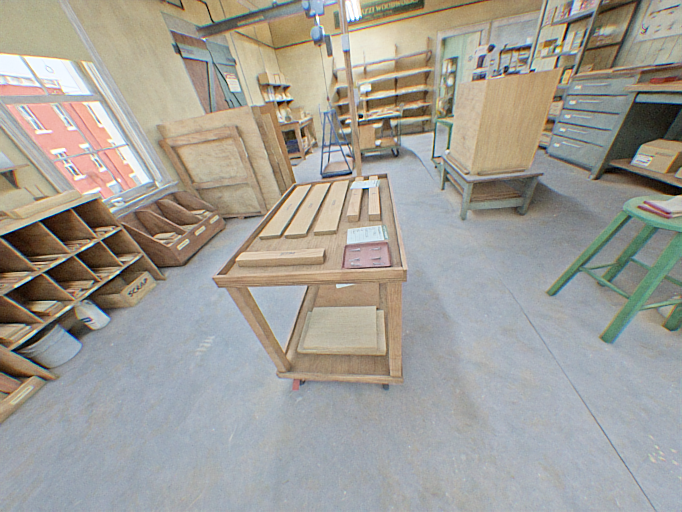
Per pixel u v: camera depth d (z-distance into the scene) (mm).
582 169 2830
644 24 2482
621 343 1095
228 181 2853
